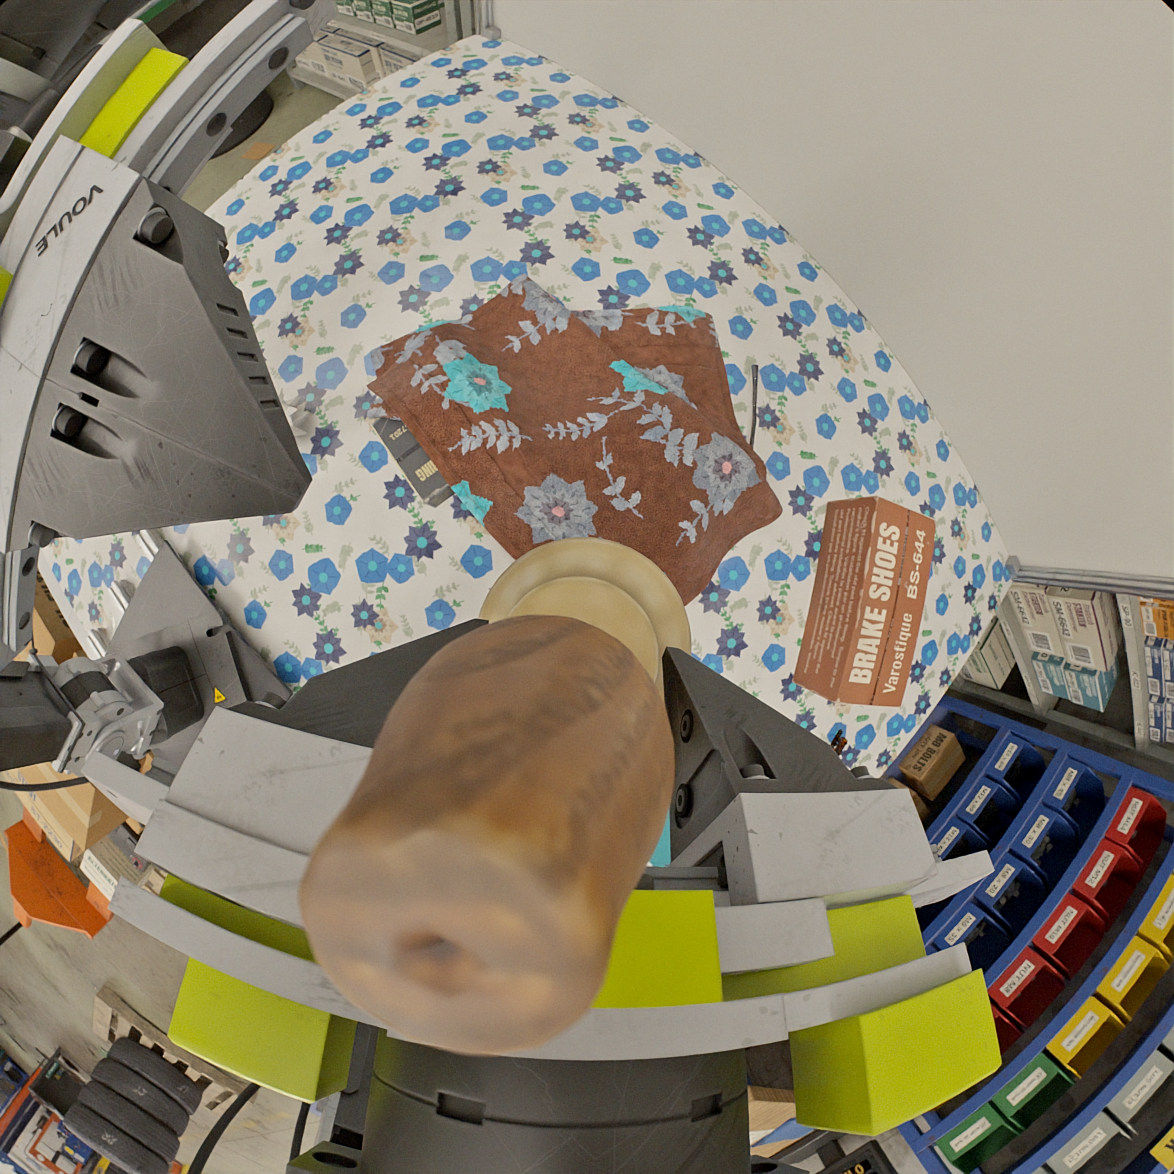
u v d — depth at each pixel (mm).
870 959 54
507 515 408
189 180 56
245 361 71
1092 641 632
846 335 451
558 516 414
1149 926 277
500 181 388
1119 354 195
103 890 842
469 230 392
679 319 405
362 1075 165
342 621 418
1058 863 684
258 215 352
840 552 429
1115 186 95
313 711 74
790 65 223
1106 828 517
